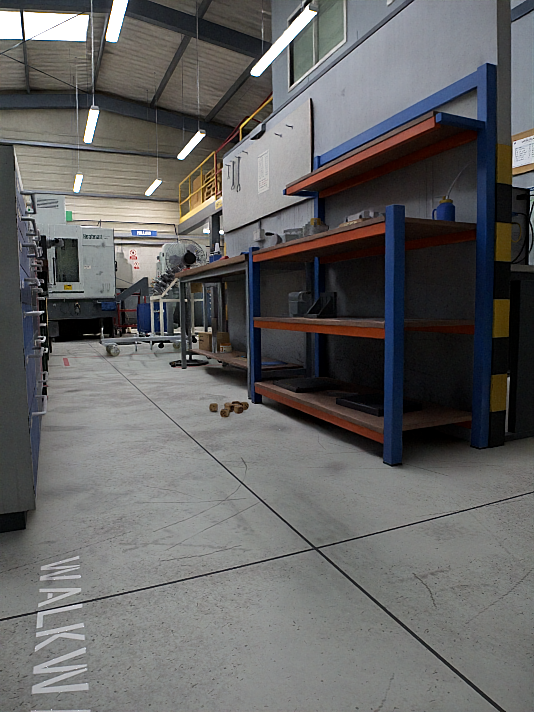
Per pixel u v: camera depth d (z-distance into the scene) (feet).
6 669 2.527
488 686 2.372
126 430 7.679
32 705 2.287
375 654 2.640
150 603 3.146
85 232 28.096
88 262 28.313
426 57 7.028
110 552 3.822
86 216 42.012
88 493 5.063
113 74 38.378
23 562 3.657
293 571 3.523
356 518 4.393
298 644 2.738
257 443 6.867
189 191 41.527
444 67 6.725
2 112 38.628
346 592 3.244
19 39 31.526
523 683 2.378
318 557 3.716
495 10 5.871
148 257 44.395
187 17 28.648
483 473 5.474
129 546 3.921
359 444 6.735
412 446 6.589
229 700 2.334
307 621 2.945
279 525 4.280
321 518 4.408
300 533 4.121
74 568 3.573
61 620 2.960
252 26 30.366
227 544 3.946
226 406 8.883
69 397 10.583
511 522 4.218
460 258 6.713
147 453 6.455
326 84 9.563
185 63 35.687
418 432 7.301
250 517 4.453
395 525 4.233
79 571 3.537
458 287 6.779
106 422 8.230
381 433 5.945
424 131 5.982
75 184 37.620
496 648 2.647
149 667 2.563
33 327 6.385
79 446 6.806
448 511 4.490
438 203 7.027
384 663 2.568
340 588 3.293
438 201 7.024
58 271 30.386
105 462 6.089
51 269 27.403
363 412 6.795
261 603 3.139
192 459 6.182
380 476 5.462
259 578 3.437
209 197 39.672
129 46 33.974
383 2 16.916
